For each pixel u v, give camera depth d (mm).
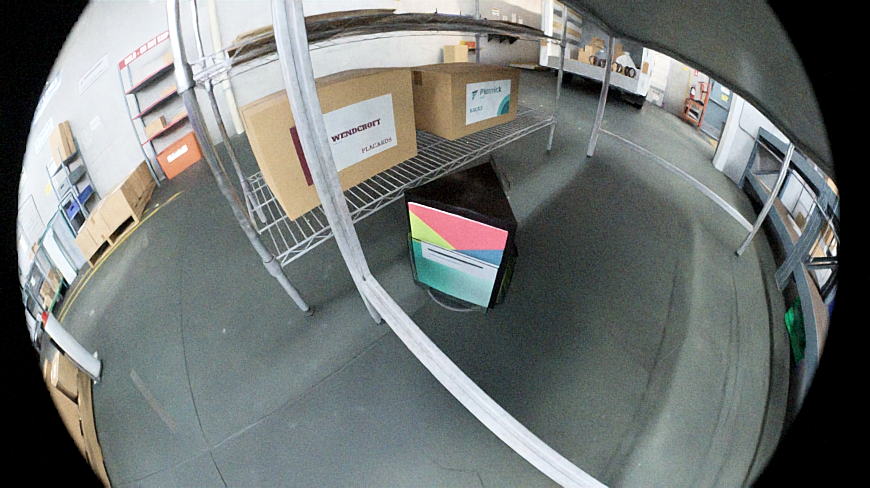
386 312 437
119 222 1010
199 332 580
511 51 5383
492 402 309
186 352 512
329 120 537
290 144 496
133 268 791
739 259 602
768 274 434
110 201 863
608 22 592
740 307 427
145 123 1398
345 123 573
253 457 329
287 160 510
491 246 490
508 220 441
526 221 919
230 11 1475
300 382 512
